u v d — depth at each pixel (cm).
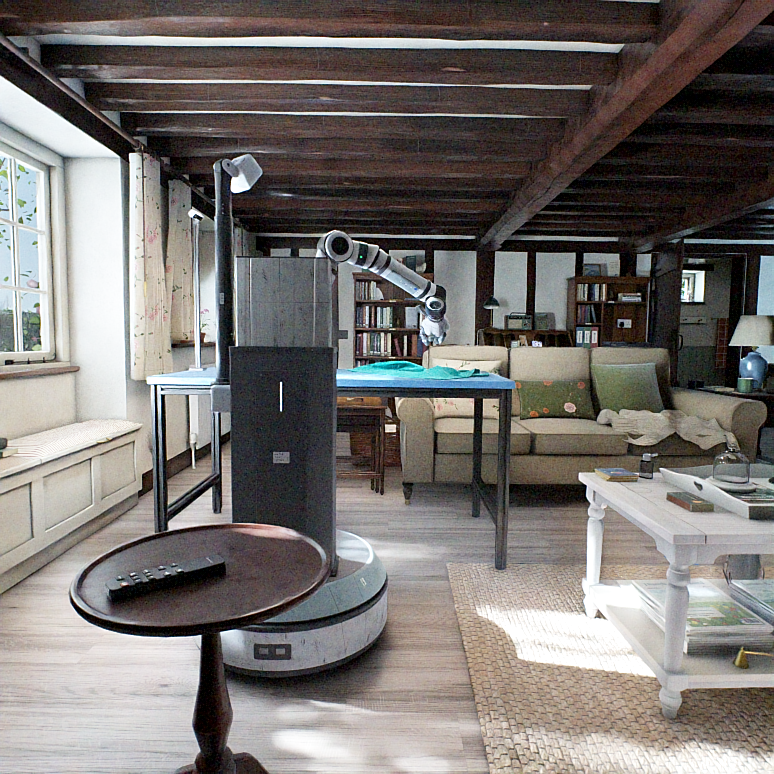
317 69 225.1
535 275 602.4
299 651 144.9
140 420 321.3
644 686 146.7
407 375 236.9
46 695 141.6
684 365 856.3
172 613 74.4
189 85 256.9
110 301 298.5
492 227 499.5
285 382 152.5
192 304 365.6
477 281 602.5
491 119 292.6
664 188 396.8
